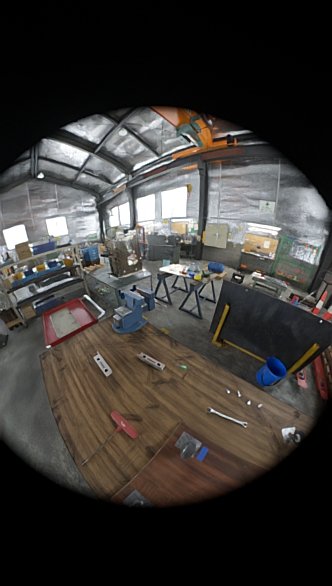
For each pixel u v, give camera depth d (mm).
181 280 3551
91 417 312
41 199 6257
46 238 1733
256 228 3699
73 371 459
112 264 2041
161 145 3487
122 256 1727
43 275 1863
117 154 4413
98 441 250
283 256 3381
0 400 706
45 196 6355
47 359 493
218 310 1398
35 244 1586
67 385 400
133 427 298
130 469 190
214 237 5041
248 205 3449
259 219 3438
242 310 1164
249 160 2351
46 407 835
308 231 2265
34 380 1053
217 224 4638
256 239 3876
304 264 2844
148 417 327
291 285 3525
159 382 436
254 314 1075
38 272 1829
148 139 3273
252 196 3145
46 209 6982
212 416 310
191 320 2030
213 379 427
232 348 1482
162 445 251
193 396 380
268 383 917
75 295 2644
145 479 160
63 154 3687
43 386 1019
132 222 8222
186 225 5884
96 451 219
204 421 301
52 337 729
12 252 6401
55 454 501
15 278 1558
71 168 5029
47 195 6424
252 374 1121
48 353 525
